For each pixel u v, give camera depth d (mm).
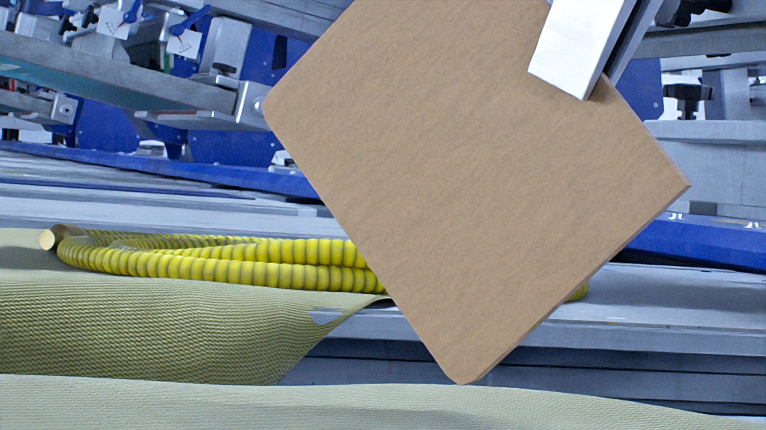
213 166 5088
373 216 535
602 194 500
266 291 880
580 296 1063
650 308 1049
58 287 838
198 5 3133
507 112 515
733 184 1472
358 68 539
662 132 1507
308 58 548
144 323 840
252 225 1786
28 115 5721
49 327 826
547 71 502
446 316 523
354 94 540
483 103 518
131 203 2421
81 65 3051
